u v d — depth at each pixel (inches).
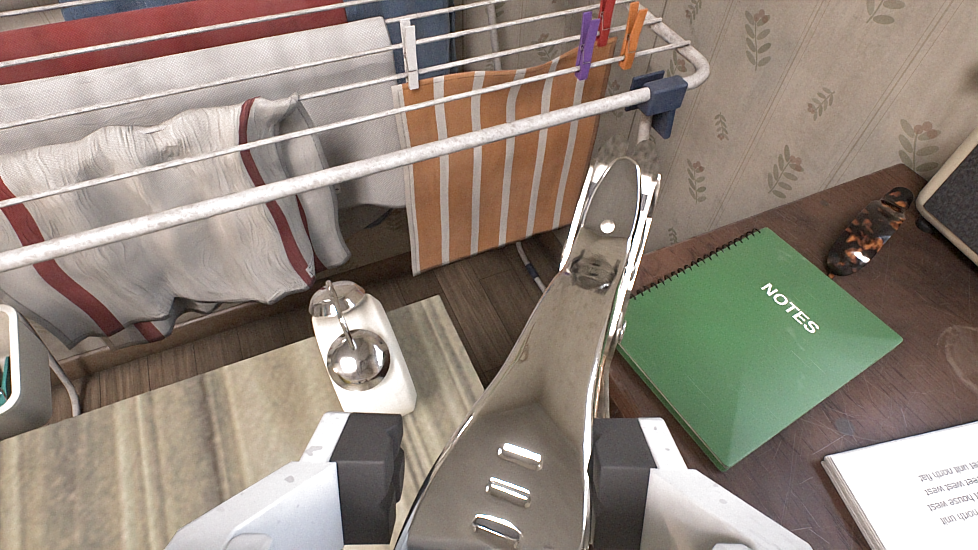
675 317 18.70
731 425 16.38
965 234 20.22
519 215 34.92
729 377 17.36
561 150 32.06
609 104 23.87
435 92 25.65
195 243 25.14
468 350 57.02
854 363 17.82
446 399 19.14
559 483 3.68
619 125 45.24
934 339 19.05
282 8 28.56
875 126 26.17
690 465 16.08
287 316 58.84
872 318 18.94
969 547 14.46
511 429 3.88
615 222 6.56
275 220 25.24
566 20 47.65
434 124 26.91
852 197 23.34
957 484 15.47
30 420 20.69
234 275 27.36
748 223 22.20
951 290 20.41
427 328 20.89
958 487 15.42
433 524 3.65
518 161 31.42
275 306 57.96
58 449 17.65
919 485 15.42
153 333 28.97
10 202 18.80
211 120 21.95
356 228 37.26
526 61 49.24
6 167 19.86
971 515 14.96
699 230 40.12
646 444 3.91
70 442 17.80
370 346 14.64
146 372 54.31
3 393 21.58
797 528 15.10
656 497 3.64
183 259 25.34
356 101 28.37
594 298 5.04
